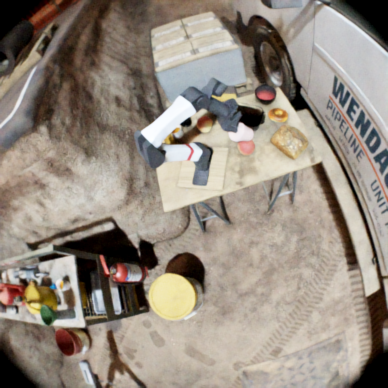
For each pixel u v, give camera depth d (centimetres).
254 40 176.6
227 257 169.1
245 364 134.1
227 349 142.8
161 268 179.7
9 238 188.2
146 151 69.9
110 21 256.7
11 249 194.8
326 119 118.5
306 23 83.5
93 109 160.6
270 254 160.8
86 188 152.6
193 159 93.1
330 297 134.9
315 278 144.2
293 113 106.1
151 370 148.7
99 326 174.3
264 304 148.9
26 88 104.9
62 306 101.9
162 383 141.7
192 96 68.5
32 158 114.3
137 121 197.3
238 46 166.4
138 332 164.6
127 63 236.1
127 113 191.6
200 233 181.2
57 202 156.0
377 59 49.2
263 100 105.1
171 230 181.4
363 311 120.1
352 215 115.8
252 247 166.5
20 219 169.1
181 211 183.7
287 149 94.7
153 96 240.0
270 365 127.7
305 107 193.6
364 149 87.2
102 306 152.5
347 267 138.4
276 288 150.6
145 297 174.3
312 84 116.4
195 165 102.2
